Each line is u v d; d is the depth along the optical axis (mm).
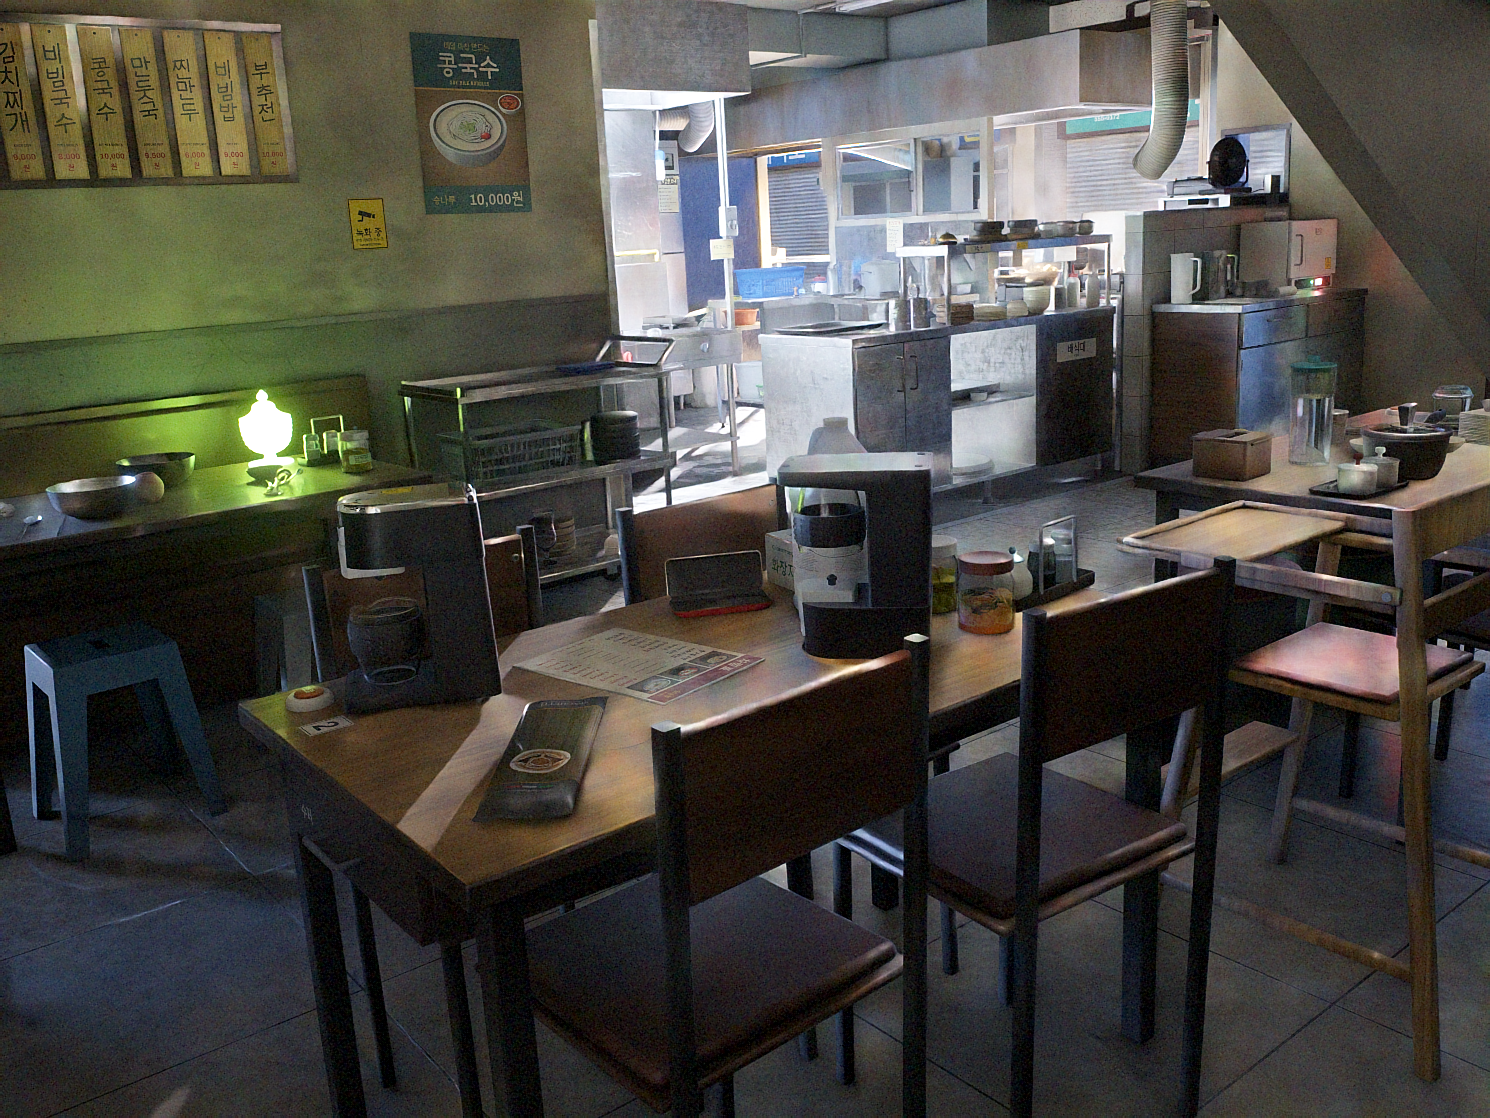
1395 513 1911
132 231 3963
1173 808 2281
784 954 1568
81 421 3873
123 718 3778
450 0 4476
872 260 8838
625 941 1616
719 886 1300
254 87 4105
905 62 8277
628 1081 1387
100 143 3858
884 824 1893
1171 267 6351
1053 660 1548
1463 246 1301
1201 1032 1889
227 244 4142
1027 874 1597
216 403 4117
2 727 3581
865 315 8990
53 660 2979
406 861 1358
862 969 1546
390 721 1680
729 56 6446
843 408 5521
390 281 4496
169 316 4067
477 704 1725
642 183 7271
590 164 4913
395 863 1403
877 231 8750
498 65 4619
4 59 3673
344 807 1487
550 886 1352
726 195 6811
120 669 3003
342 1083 1885
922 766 1479
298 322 4313
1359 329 6781
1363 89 1136
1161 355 6444
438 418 4682
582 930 1648
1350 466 2633
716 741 1269
